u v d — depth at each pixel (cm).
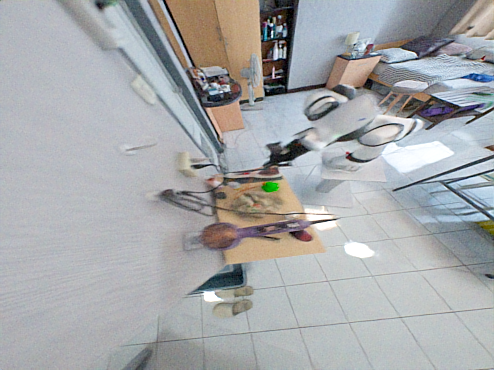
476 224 112.1
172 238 32.5
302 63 229.7
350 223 123.5
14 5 18.6
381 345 82.6
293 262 111.7
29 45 18.7
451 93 157.8
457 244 106.1
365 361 79.9
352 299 95.3
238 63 206.5
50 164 16.5
